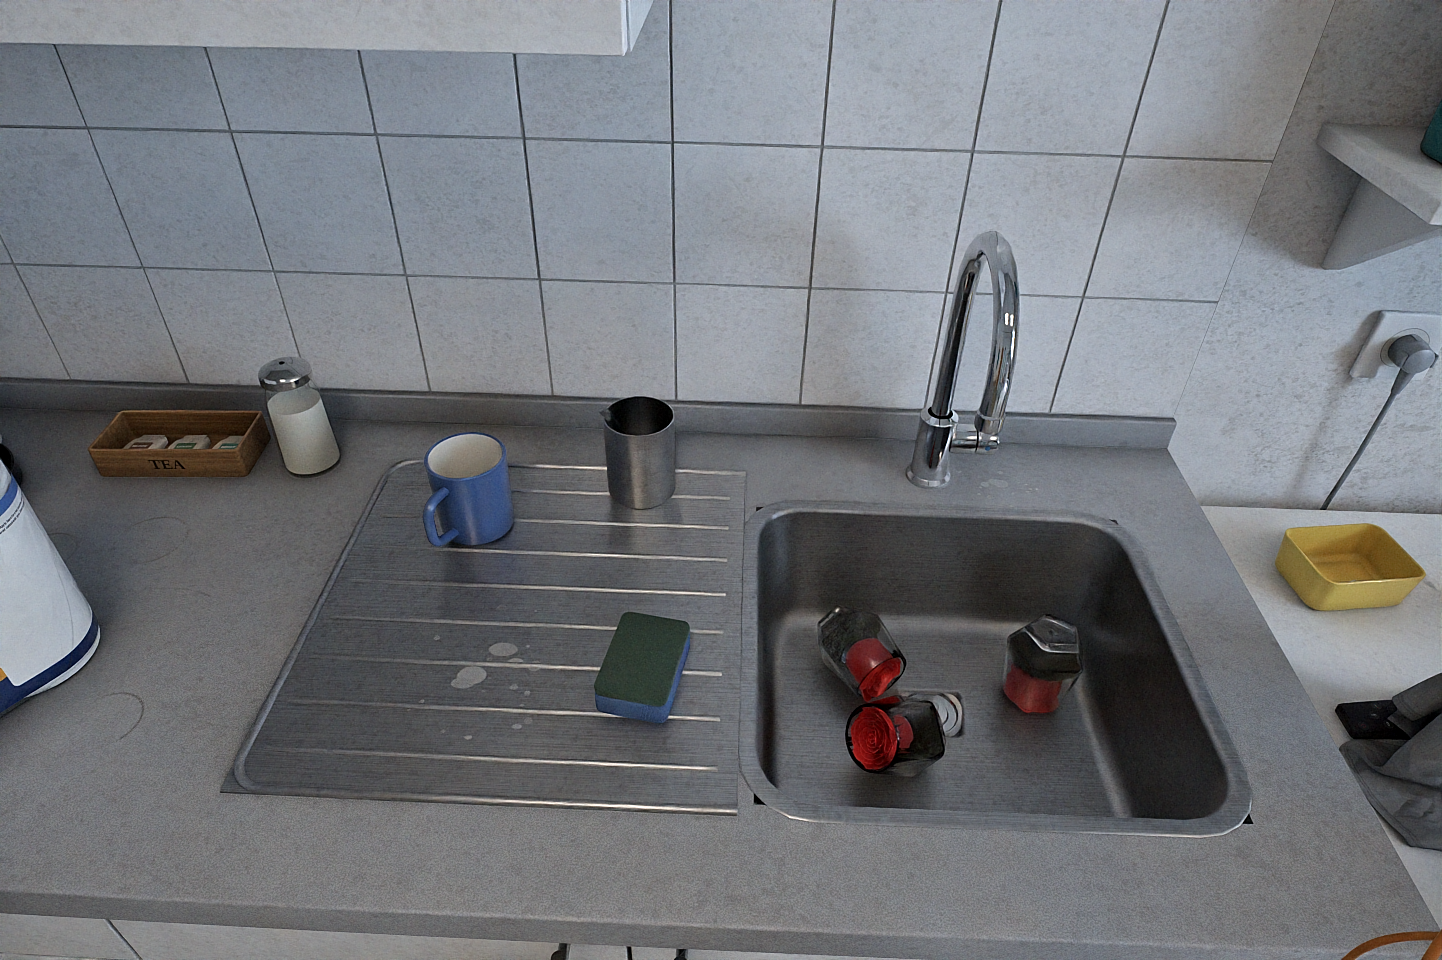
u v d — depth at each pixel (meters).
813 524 1.031
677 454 1.098
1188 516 1.024
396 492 1.030
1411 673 0.929
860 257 0.987
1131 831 0.720
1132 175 0.921
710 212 0.962
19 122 0.928
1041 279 0.995
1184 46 0.844
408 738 0.776
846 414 1.107
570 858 0.698
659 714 0.783
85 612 0.830
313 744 0.770
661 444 0.969
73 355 1.103
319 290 1.036
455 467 0.980
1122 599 0.977
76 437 1.105
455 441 0.963
